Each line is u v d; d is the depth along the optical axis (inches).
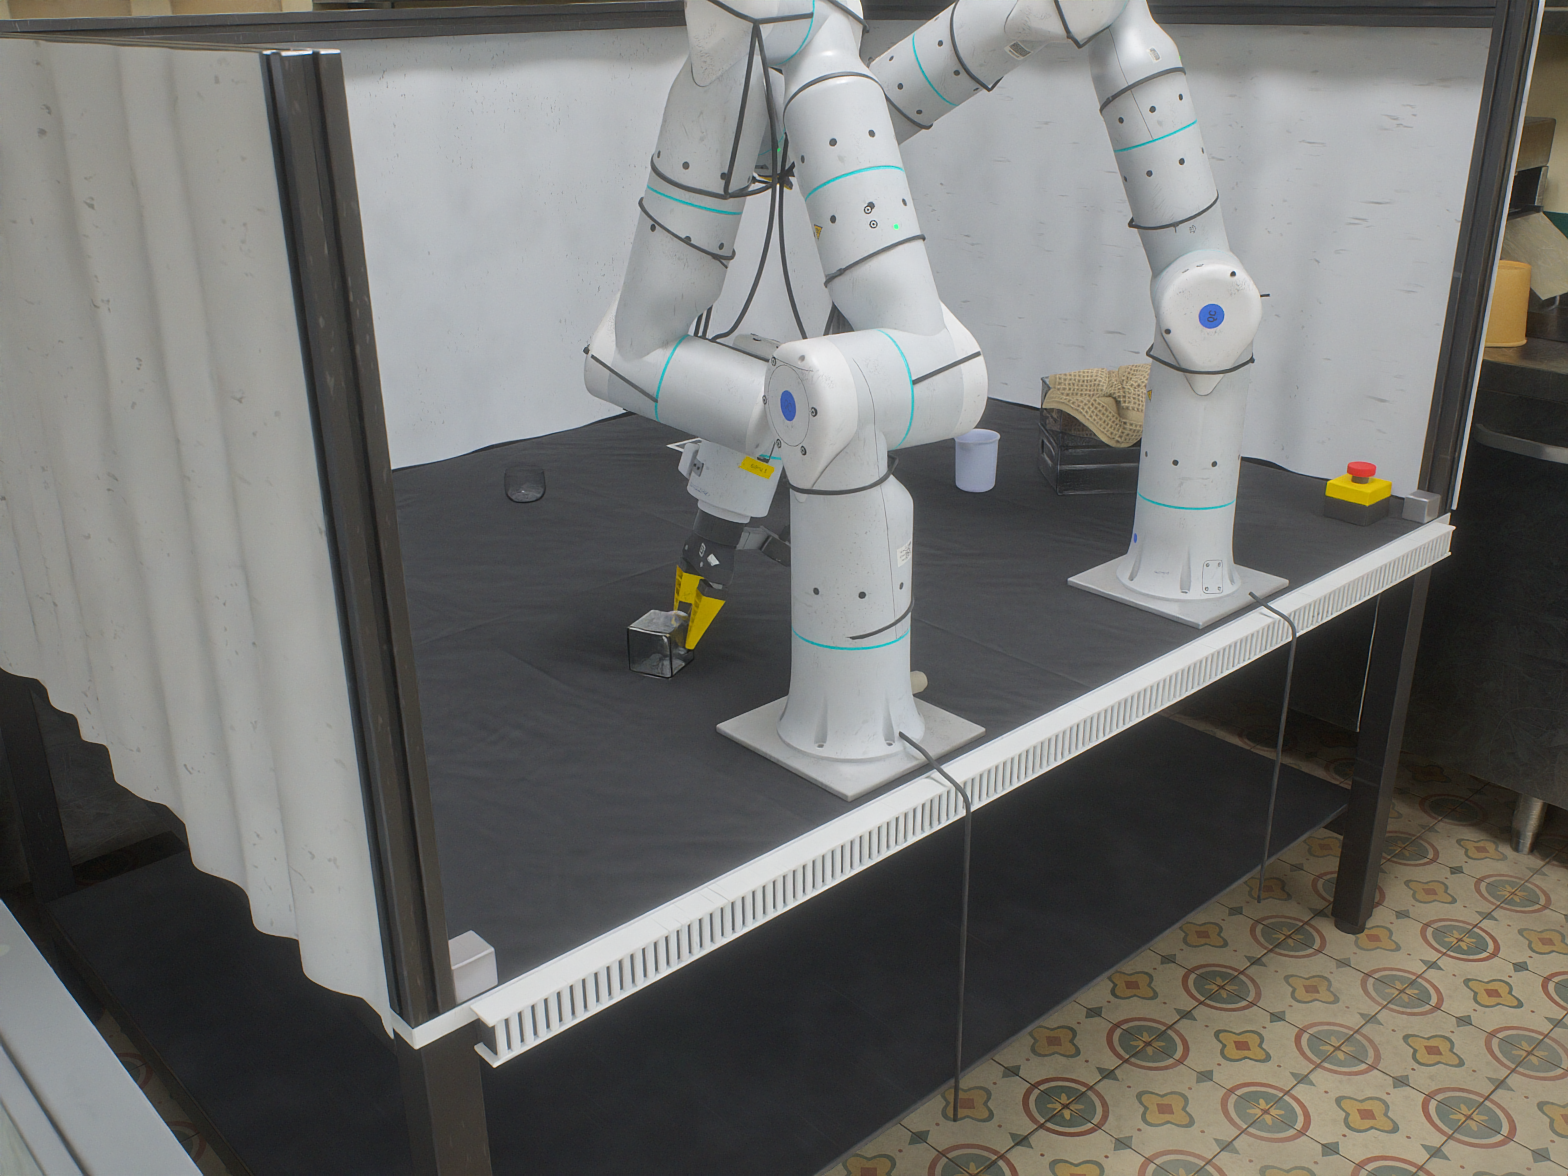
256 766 47.50
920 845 91.75
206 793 52.09
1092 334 104.02
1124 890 86.94
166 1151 33.53
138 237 42.86
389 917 45.02
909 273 56.70
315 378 37.98
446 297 96.62
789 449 56.49
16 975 39.59
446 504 91.36
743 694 66.58
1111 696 66.12
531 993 47.35
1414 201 84.94
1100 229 101.16
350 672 41.69
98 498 53.31
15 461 60.94
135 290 44.25
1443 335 83.39
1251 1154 80.12
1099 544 83.34
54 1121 34.72
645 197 60.44
